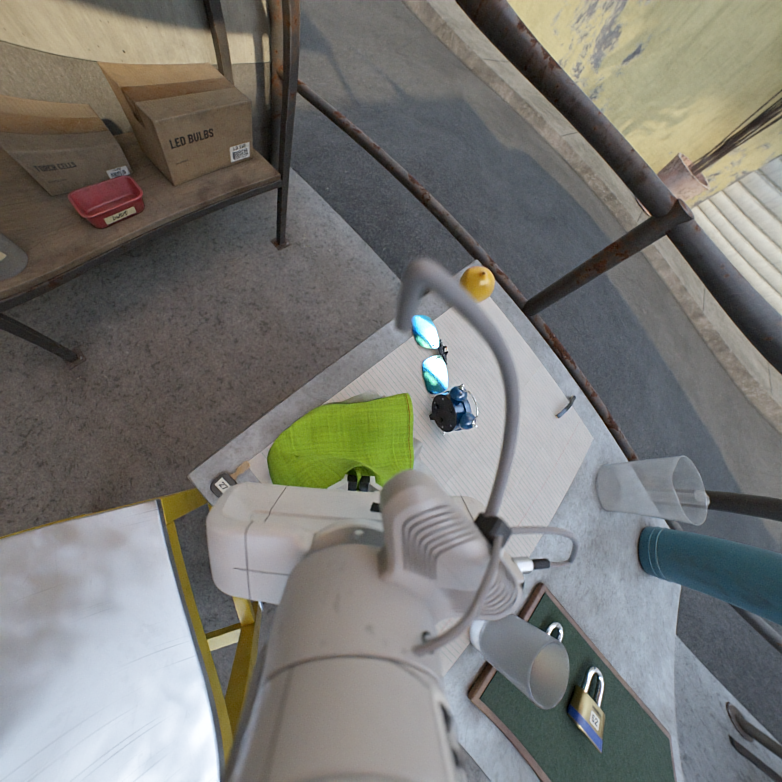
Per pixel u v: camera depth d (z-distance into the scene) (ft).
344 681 0.216
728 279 1.248
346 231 3.790
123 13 1.738
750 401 7.667
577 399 1.684
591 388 2.384
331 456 0.965
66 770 0.681
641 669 1.309
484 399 1.431
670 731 1.259
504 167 5.967
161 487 2.351
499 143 6.373
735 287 1.247
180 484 2.411
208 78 1.819
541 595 1.194
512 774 0.966
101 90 1.890
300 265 3.414
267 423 1.079
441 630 1.052
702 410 6.274
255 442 1.046
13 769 0.665
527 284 4.775
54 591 0.750
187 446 2.517
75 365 2.338
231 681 1.198
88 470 2.176
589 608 1.307
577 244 6.014
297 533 0.469
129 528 0.874
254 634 1.631
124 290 2.677
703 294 7.839
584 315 5.173
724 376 7.560
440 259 4.214
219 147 2.055
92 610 0.767
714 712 3.600
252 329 3.015
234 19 2.045
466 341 1.498
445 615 0.356
